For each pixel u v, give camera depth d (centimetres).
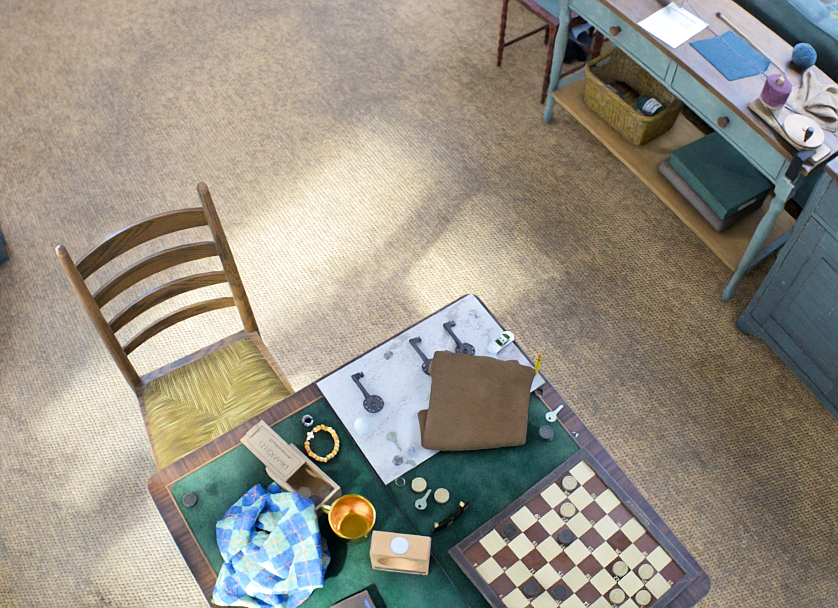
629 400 249.6
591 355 258.3
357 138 309.2
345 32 345.2
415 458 162.5
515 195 294.4
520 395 168.2
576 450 163.9
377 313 266.1
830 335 225.2
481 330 179.1
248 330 209.9
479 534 152.5
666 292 272.0
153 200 291.9
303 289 270.9
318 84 326.2
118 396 247.7
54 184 296.7
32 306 265.7
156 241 281.5
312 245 280.9
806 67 224.3
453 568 150.3
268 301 268.1
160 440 192.3
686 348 260.0
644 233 285.9
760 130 212.4
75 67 335.2
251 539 148.7
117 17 354.8
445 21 350.1
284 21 349.9
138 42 343.6
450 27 347.8
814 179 263.2
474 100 321.7
